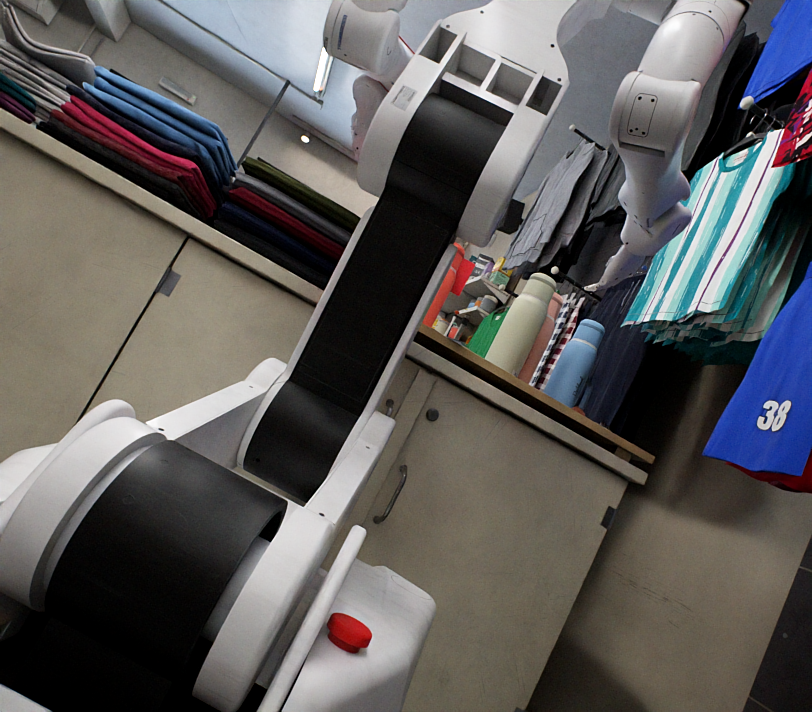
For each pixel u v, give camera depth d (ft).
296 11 12.920
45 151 3.276
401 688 1.855
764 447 3.595
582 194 9.577
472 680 3.927
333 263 3.814
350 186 18.827
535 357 5.148
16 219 3.290
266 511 1.489
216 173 4.204
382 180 2.548
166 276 3.481
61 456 1.397
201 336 3.534
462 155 2.418
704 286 4.678
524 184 15.165
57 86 4.076
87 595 1.330
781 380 3.758
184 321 3.511
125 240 3.430
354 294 2.579
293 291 3.632
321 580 2.968
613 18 9.143
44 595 1.445
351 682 1.503
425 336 3.859
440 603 3.881
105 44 17.076
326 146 18.656
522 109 2.507
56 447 1.545
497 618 3.980
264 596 1.337
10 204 3.284
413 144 2.433
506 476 4.015
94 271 3.385
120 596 1.322
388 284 2.569
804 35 5.527
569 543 4.127
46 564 1.375
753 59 6.563
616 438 4.162
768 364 3.895
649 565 5.464
